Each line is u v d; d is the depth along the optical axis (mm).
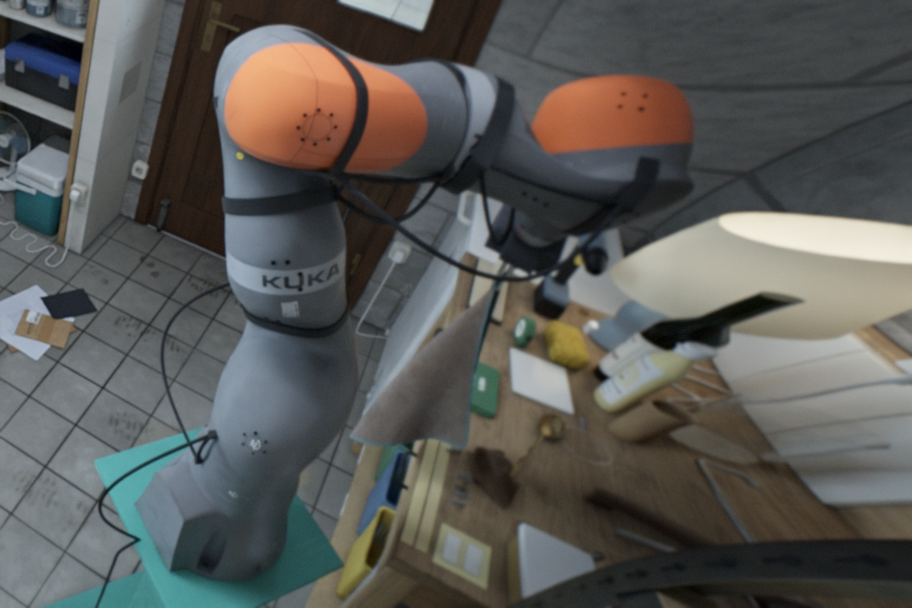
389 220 610
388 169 657
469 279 1641
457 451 1233
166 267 2934
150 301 2762
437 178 671
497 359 1431
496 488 1148
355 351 864
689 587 749
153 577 1047
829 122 1720
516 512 1131
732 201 1763
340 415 820
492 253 1781
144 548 1083
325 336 812
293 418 802
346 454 2250
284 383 815
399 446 1861
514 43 1890
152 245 3046
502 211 844
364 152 620
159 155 2894
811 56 1675
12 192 3298
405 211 2397
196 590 1034
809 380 1332
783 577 671
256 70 633
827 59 1674
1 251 2946
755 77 1708
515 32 1872
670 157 633
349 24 2187
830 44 1663
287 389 811
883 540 650
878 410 1258
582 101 658
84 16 2398
